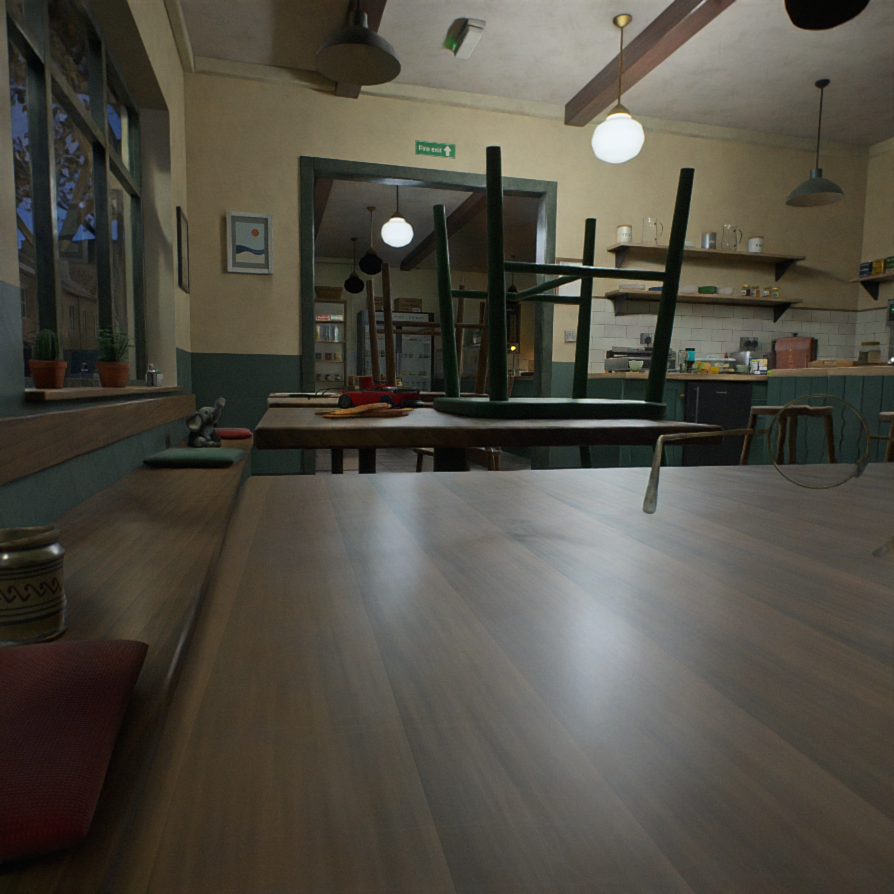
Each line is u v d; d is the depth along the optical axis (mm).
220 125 4324
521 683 122
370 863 76
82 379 2436
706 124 5166
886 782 93
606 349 5201
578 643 142
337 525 257
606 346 5198
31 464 1426
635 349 4723
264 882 73
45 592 845
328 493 332
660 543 234
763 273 5513
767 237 5488
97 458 2050
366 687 120
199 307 4403
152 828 84
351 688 119
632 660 133
